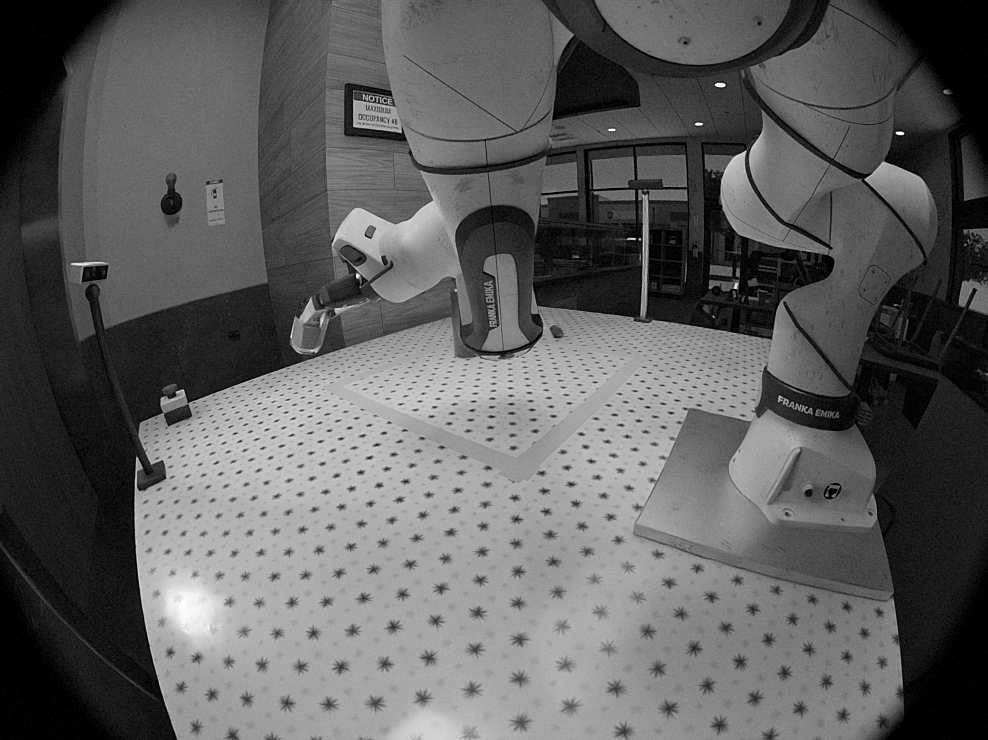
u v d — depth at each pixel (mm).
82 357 662
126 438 995
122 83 618
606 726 150
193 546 289
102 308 928
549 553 318
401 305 1295
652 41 72
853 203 177
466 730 157
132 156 839
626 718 153
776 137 166
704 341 967
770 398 304
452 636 234
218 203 1289
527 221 240
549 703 175
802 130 132
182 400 597
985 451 277
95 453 706
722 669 168
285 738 127
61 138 364
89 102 523
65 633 153
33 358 441
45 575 175
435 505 394
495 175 210
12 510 209
